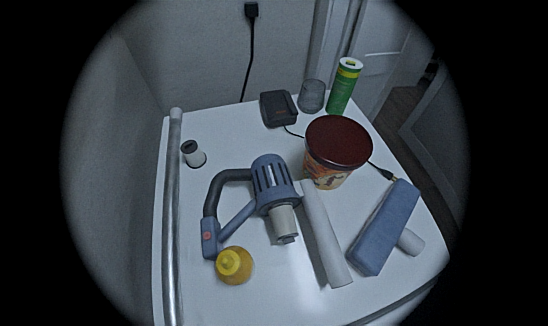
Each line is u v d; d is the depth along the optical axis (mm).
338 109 580
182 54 866
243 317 316
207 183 475
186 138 562
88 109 479
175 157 482
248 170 423
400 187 405
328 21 742
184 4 686
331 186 438
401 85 2361
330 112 602
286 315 317
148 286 604
